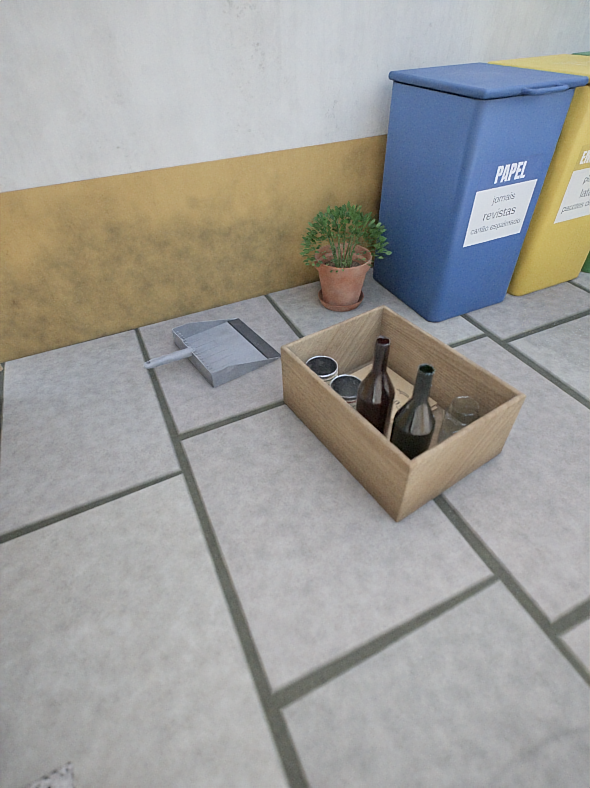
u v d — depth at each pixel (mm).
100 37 898
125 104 983
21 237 1050
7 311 1137
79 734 590
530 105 972
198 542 793
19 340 1196
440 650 655
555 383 1095
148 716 603
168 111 1026
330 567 753
